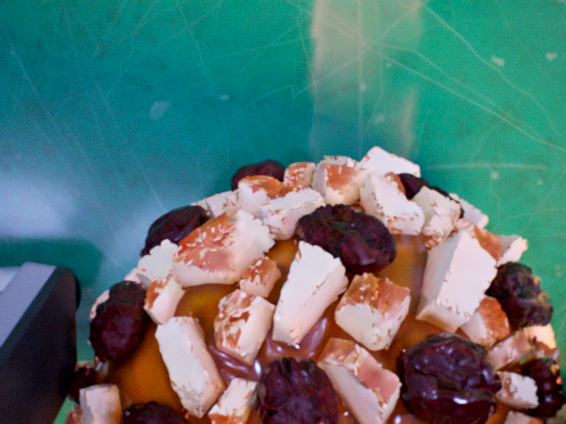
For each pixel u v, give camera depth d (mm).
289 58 143
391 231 116
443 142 144
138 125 159
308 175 132
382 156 139
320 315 101
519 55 132
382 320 96
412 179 130
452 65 136
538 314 115
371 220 109
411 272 110
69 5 148
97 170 167
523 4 127
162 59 150
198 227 121
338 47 140
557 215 146
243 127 153
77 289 183
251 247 110
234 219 110
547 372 107
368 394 91
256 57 145
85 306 190
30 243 184
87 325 193
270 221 113
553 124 137
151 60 150
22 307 102
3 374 90
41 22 152
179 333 99
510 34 130
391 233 116
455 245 108
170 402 101
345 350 94
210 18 143
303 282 100
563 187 142
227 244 109
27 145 169
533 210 146
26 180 174
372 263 103
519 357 108
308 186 132
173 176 163
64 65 156
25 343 98
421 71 138
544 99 135
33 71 158
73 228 178
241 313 99
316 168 129
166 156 161
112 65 153
